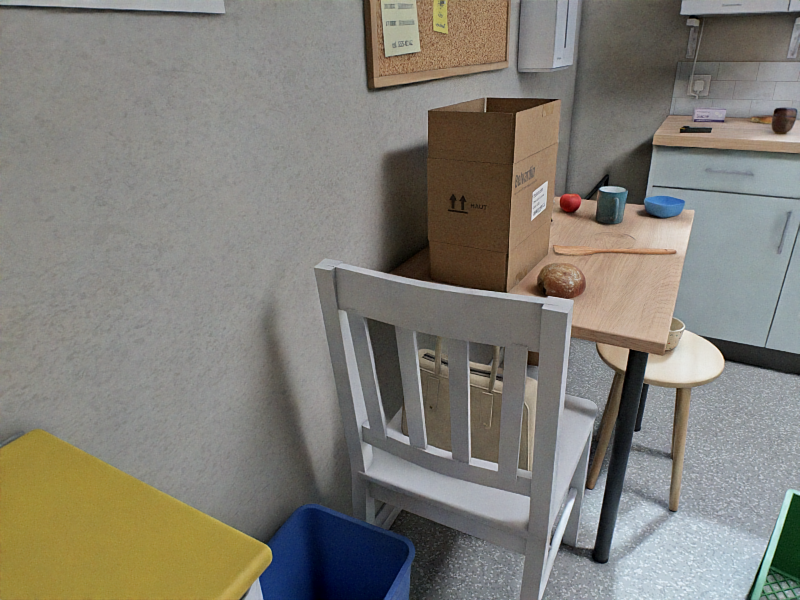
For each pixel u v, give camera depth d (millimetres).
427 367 1082
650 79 2452
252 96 828
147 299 730
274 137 887
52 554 441
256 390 963
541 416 813
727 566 1382
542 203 1252
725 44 2265
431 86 1330
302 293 1029
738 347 2222
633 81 2489
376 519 1488
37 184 580
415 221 1387
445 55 1341
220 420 896
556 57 1798
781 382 2103
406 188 1313
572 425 1216
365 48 1061
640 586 1343
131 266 700
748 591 1315
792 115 1890
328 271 871
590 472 1630
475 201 1118
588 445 1302
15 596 406
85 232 638
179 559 434
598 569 1393
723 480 1653
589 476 1635
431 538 1504
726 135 1931
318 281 893
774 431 1846
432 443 1117
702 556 1413
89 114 615
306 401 1106
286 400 1046
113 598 403
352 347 971
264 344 960
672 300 1113
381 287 835
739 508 1551
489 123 1039
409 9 1150
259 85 837
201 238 793
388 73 1130
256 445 990
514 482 916
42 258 599
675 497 1534
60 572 425
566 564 1411
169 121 710
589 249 1374
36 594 407
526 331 755
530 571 985
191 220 771
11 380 593
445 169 1126
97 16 602
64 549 445
